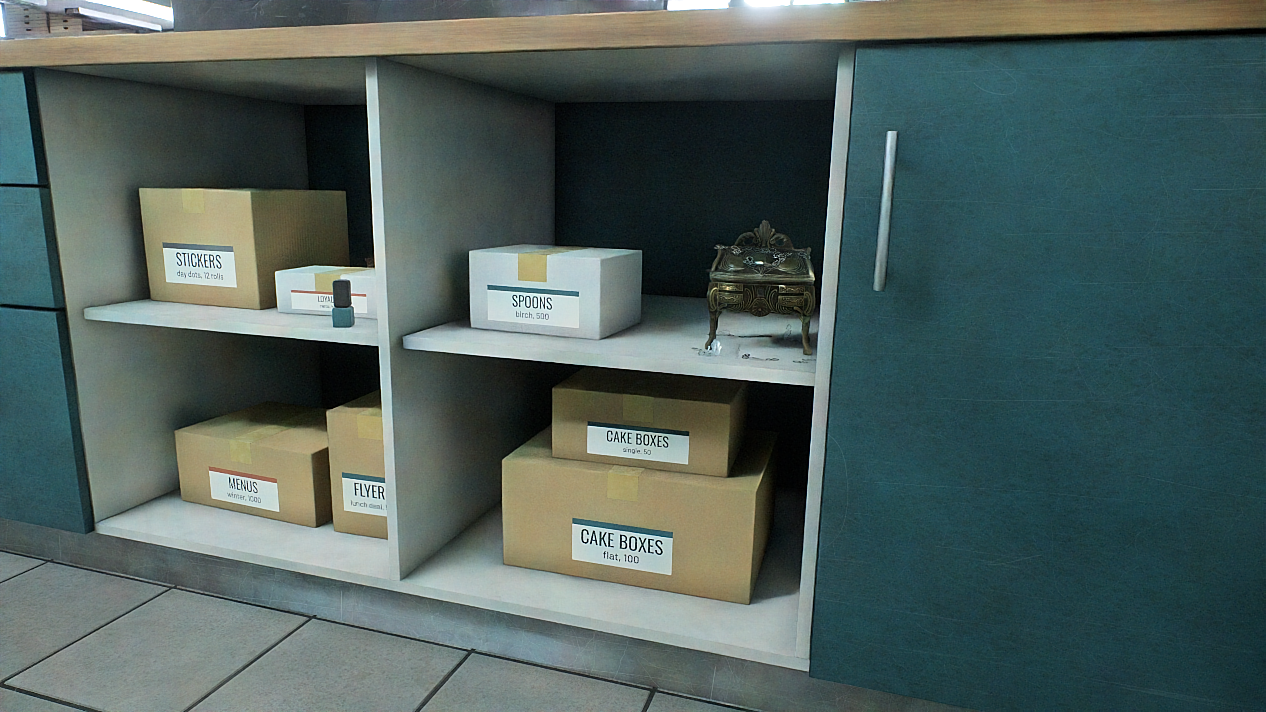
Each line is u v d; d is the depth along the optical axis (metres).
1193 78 0.782
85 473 1.387
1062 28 0.798
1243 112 0.775
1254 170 0.782
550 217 1.662
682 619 1.138
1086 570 0.903
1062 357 0.867
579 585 1.228
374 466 1.344
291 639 1.277
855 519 0.972
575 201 1.665
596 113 1.614
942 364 0.906
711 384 1.277
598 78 1.243
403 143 1.141
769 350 1.118
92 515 1.408
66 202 1.311
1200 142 0.791
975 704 0.973
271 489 1.424
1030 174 0.842
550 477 1.231
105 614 1.338
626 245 1.650
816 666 1.026
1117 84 0.802
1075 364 0.864
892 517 0.958
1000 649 0.950
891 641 0.989
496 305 1.213
